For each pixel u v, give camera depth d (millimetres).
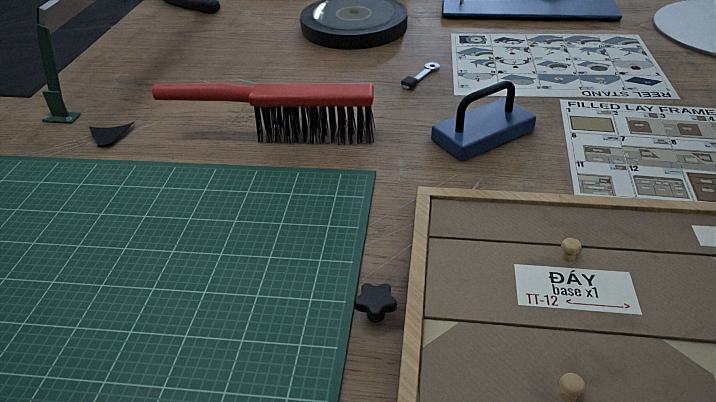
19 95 849
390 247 571
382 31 922
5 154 728
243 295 526
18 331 503
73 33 1023
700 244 536
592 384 427
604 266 519
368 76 855
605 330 465
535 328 473
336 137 730
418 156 691
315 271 546
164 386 455
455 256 536
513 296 496
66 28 1043
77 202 642
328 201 626
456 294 500
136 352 481
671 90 789
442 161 681
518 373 437
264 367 465
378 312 477
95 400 447
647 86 800
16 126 781
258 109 716
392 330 492
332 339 484
